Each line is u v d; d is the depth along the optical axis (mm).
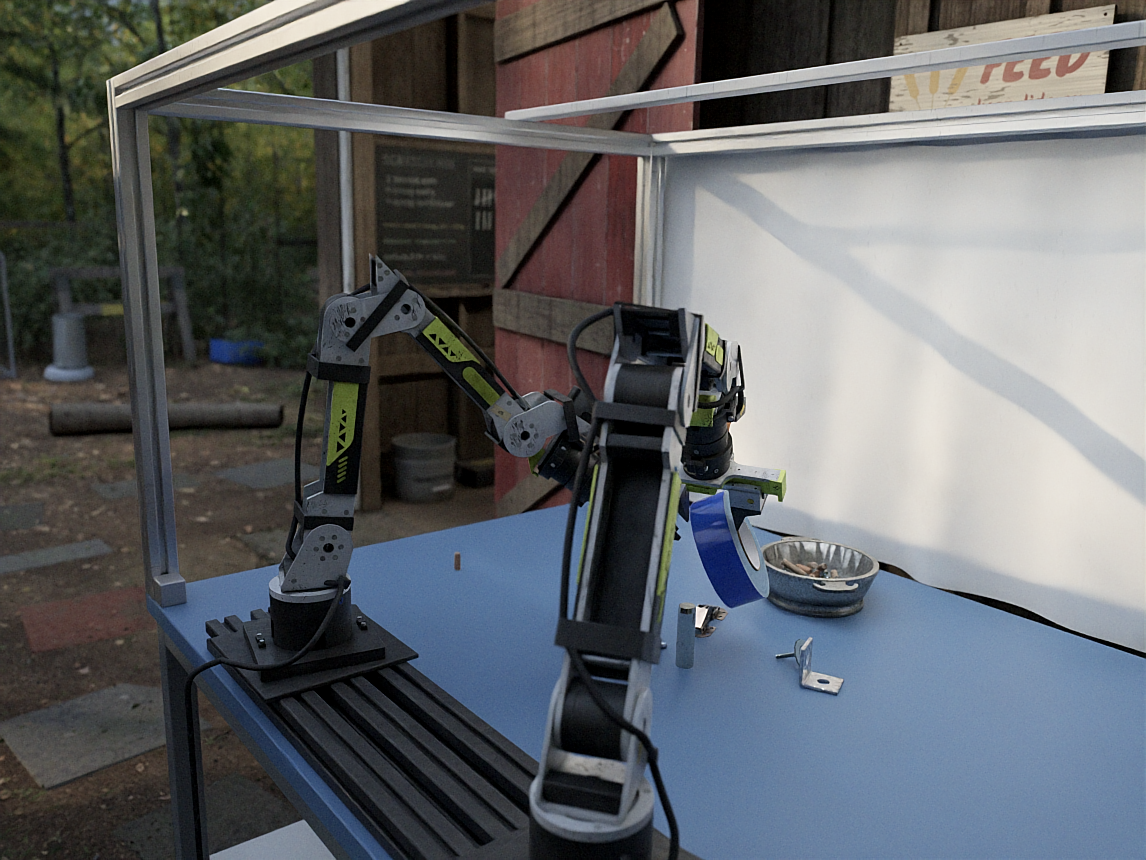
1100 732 1052
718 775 954
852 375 1585
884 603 1411
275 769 1035
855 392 1580
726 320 1807
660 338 921
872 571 1361
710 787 933
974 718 1078
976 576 1449
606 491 778
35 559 3457
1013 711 1095
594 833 657
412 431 4600
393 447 4290
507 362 2993
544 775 683
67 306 7931
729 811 895
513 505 2990
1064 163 1275
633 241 2258
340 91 3763
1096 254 1258
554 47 2541
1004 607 1878
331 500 1067
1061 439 1329
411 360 4425
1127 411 1236
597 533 751
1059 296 1308
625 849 667
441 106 4396
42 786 2071
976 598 1905
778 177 1662
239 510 4115
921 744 1020
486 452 4914
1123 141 1213
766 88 1199
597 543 769
